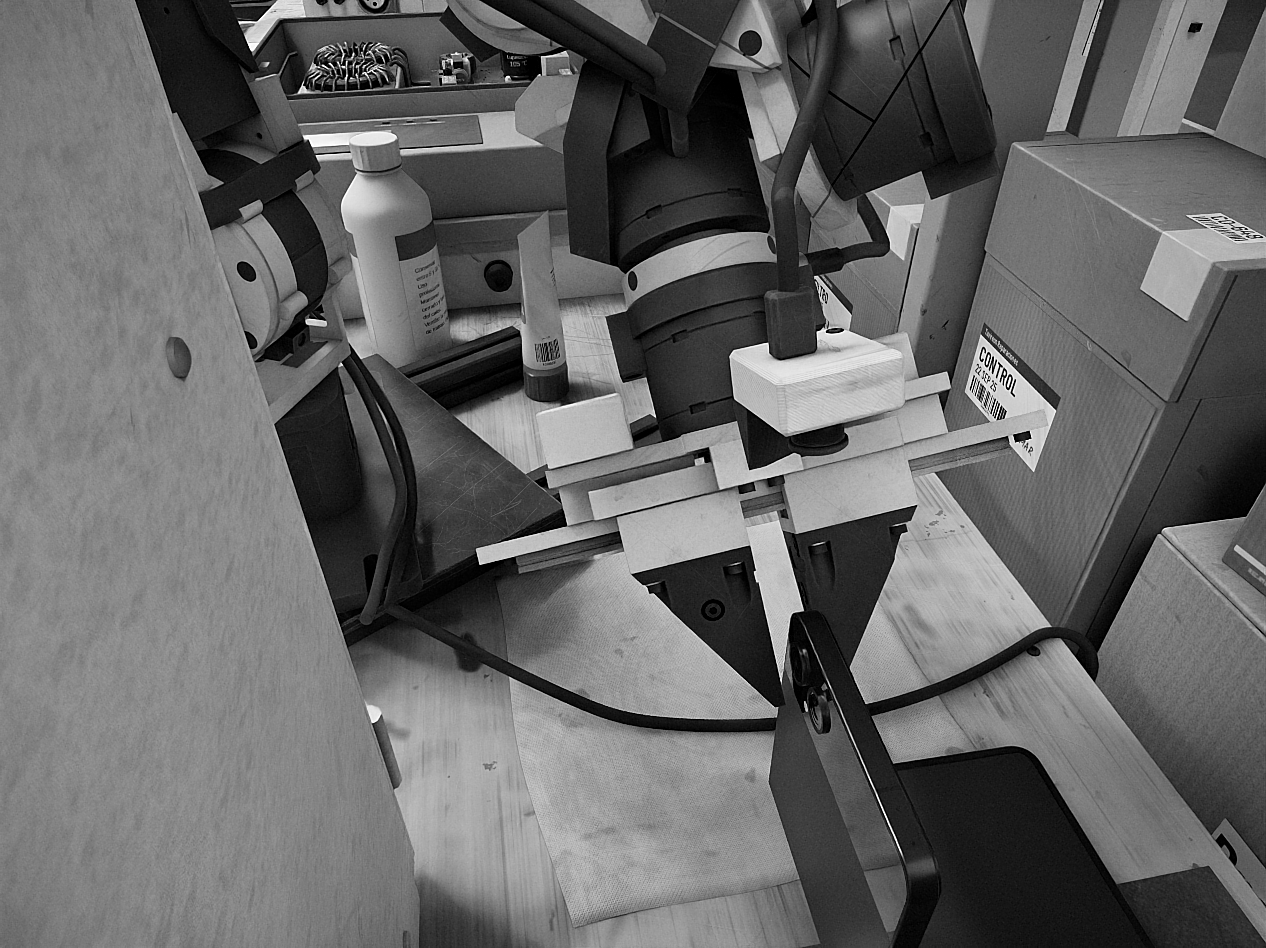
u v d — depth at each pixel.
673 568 0.285
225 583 0.155
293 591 0.199
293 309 0.363
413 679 0.416
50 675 0.096
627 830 0.352
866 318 0.717
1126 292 0.427
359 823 0.238
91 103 0.123
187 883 0.125
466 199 0.679
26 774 0.090
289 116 0.373
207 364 0.159
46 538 0.099
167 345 0.140
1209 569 0.388
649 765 0.376
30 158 0.105
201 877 0.130
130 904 0.108
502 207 0.689
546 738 0.388
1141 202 0.430
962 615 0.447
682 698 0.405
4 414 0.093
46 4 0.113
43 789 0.092
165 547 0.131
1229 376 0.403
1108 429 0.452
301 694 0.195
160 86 0.157
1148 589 0.424
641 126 0.272
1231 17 3.050
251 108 0.360
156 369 0.135
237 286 0.352
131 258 0.131
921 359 0.625
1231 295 0.374
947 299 0.597
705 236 0.290
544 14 0.207
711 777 0.371
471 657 0.388
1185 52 2.689
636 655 0.426
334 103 0.723
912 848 0.219
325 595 0.237
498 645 0.432
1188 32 2.640
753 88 0.263
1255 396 0.416
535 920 0.324
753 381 0.226
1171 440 0.426
